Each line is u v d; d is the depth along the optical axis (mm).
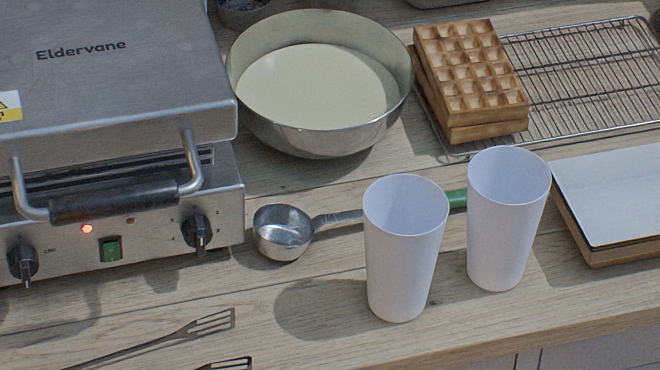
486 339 1650
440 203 1608
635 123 1898
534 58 2002
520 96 1852
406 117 1902
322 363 1612
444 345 1640
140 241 1646
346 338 1638
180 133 1576
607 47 2004
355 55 1907
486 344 1652
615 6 2095
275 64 1885
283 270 1704
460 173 1835
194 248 1678
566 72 1986
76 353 1600
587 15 2076
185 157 1638
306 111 1825
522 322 1671
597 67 1997
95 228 1613
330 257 1722
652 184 1803
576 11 2081
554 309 1688
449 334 1652
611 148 1885
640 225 1752
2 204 1596
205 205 1640
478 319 1670
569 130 1880
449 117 1820
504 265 1664
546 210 1799
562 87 1963
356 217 1734
